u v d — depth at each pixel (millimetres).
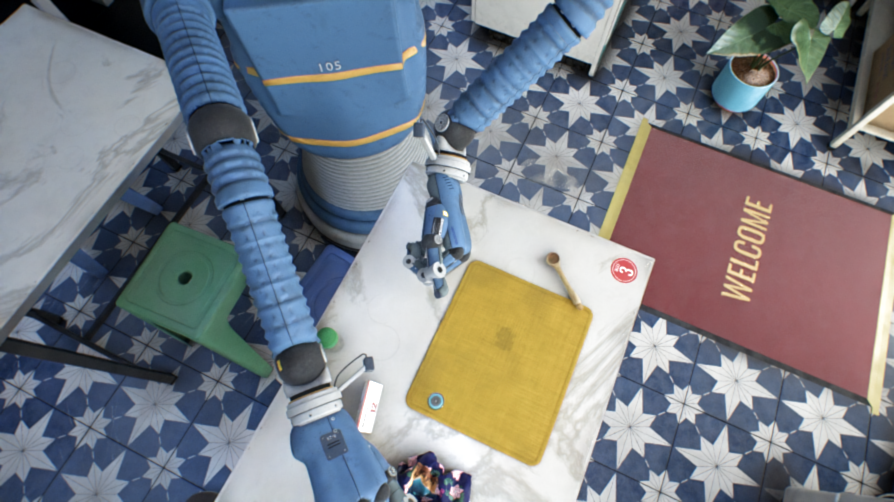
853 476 1577
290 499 872
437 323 995
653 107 2113
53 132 1153
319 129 1322
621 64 2200
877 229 1904
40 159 1125
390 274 1033
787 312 1774
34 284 1014
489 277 1031
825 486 1565
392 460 898
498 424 922
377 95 1261
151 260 1345
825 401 1664
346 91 1219
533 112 2094
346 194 1584
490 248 1058
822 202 1945
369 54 1136
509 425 921
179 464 1562
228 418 1616
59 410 1619
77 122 1164
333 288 1323
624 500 1542
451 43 2231
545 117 2086
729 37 1763
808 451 1603
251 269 771
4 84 1203
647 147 2030
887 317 1777
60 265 1045
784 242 1878
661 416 1638
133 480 1543
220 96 819
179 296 1308
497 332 987
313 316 1294
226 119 792
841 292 1805
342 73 1167
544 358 969
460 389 944
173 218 1720
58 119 1167
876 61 2026
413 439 912
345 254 1359
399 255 1049
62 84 1205
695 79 2174
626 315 1007
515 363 964
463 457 902
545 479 890
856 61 2226
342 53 1119
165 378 1603
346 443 756
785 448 1606
